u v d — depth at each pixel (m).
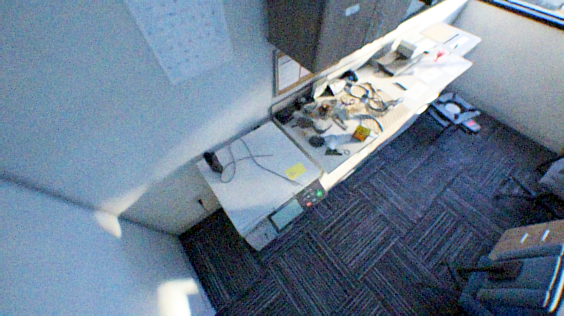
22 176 0.721
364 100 1.332
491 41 2.268
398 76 1.641
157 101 0.836
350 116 1.419
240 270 1.730
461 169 2.228
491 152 2.342
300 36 0.764
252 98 1.181
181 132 1.031
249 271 1.726
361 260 1.767
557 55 1.964
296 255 1.789
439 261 1.738
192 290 1.474
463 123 2.118
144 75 0.736
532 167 2.239
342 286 1.668
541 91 2.171
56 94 0.620
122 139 0.858
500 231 1.889
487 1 2.128
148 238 1.352
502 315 1.199
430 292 1.645
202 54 0.810
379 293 1.642
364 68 1.688
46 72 0.573
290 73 1.217
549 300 0.859
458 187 2.118
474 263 1.752
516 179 2.050
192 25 0.715
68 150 0.755
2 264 0.543
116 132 0.821
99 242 0.919
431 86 1.578
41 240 0.680
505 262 1.130
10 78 0.538
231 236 1.873
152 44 0.680
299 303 1.610
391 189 2.109
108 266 0.880
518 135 2.468
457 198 2.056
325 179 1.461
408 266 1.742
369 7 0.744
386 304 1.605
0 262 0.542
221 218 1.958
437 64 1.722
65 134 0.712
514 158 2.299
